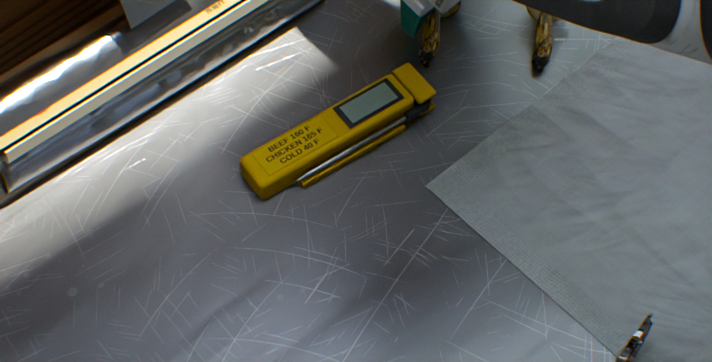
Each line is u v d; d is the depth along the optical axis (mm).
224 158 1148
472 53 1209
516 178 1143
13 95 1088
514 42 1216
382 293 1087
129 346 1060
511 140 1162
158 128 1162
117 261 1097
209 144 1155
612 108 1181
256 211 1123
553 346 1067
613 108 1181
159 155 1149
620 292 1091
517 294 1089
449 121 1172
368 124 1145
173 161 1146
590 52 1212
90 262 1096
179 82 1158
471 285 1092
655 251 1110
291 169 1121
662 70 1202
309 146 1131
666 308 1084
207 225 1116
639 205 1132
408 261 1102
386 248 1108
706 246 1114
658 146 1162
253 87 1186
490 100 1183
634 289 1092
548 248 1110
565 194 1136
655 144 1163
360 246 1108
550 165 1150
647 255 1108
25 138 1093
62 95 1103
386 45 1211
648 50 1213
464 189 1137
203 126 1164
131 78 1119
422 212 1126
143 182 1135
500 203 1130
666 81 1196
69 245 1104
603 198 1135
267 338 1066
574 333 1073
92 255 1100
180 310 1076
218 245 1106
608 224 1122
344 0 1236
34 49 1168
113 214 1119
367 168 1146
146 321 1071
